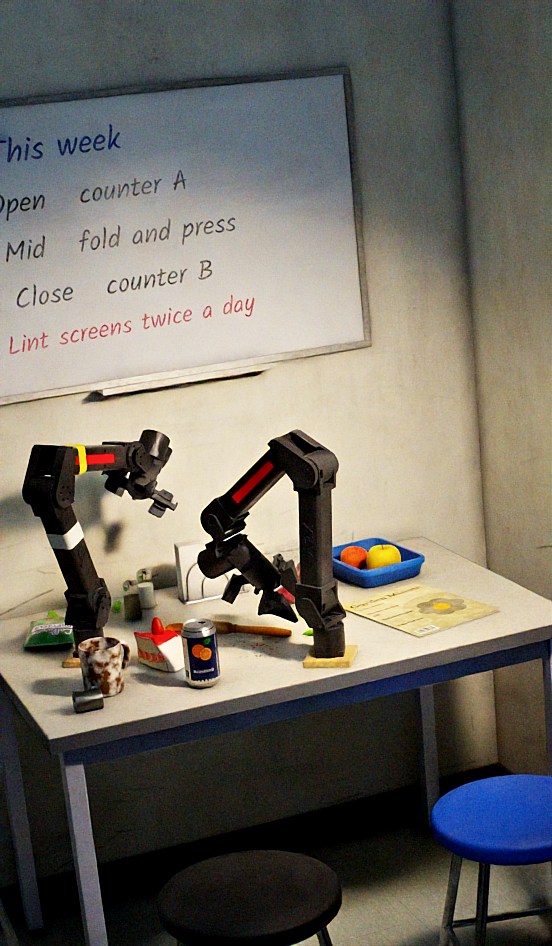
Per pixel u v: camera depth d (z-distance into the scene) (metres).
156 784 3.880
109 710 3.079
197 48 3.617
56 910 3.834
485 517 4.079
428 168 3.872
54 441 3.649
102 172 3.574
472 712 4.172
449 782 4.176
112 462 3.349
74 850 3.067
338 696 3.212
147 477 3.459
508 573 4.013
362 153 3.804
